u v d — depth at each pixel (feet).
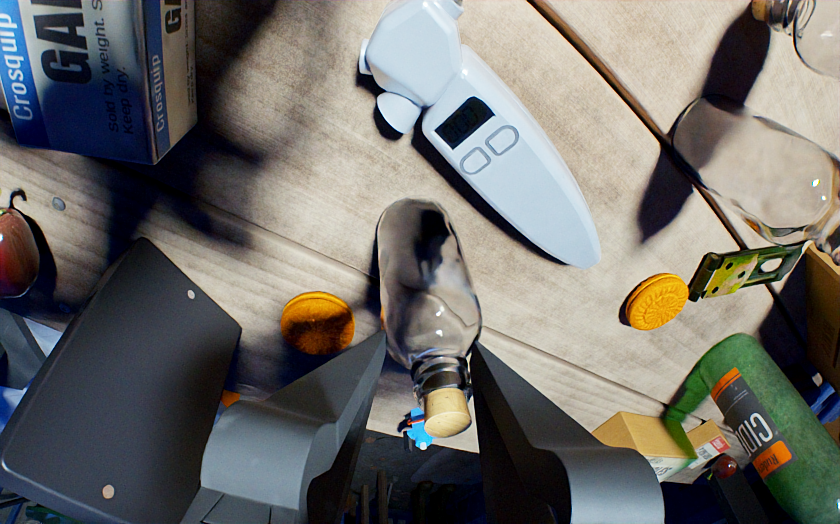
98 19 0.269
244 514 0.181
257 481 0.189
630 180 0.575
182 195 0.543
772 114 0.506
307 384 0.291
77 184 0.494
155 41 0.309
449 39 0.344
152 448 0.438
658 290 0.695
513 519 0.290
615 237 0.649
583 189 0.580
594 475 0.192
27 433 0.307
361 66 0.394
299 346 0.701
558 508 0.196
